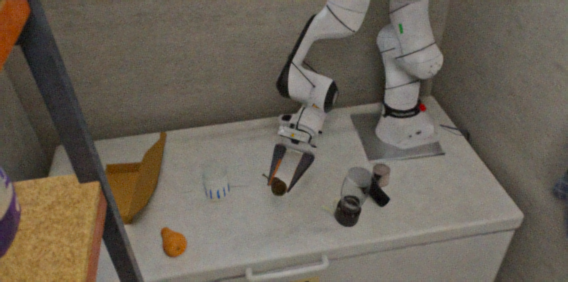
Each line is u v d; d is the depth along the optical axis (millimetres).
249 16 1684
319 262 1416
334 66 1879
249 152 1699
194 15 1645
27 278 715
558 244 1385
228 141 1750
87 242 762
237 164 1652
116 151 1724
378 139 1714
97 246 807
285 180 1585
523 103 1446
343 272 1463
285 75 1389
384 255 1447
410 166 1620
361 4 1255
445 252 1496
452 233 1433
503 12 1483
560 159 1325
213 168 1526
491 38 1562
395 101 1599
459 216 1446
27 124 1748
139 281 1073
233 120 1952
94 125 1846
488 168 1686
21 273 722
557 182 1286
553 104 1321
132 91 1784
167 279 1320
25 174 1671
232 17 1675
